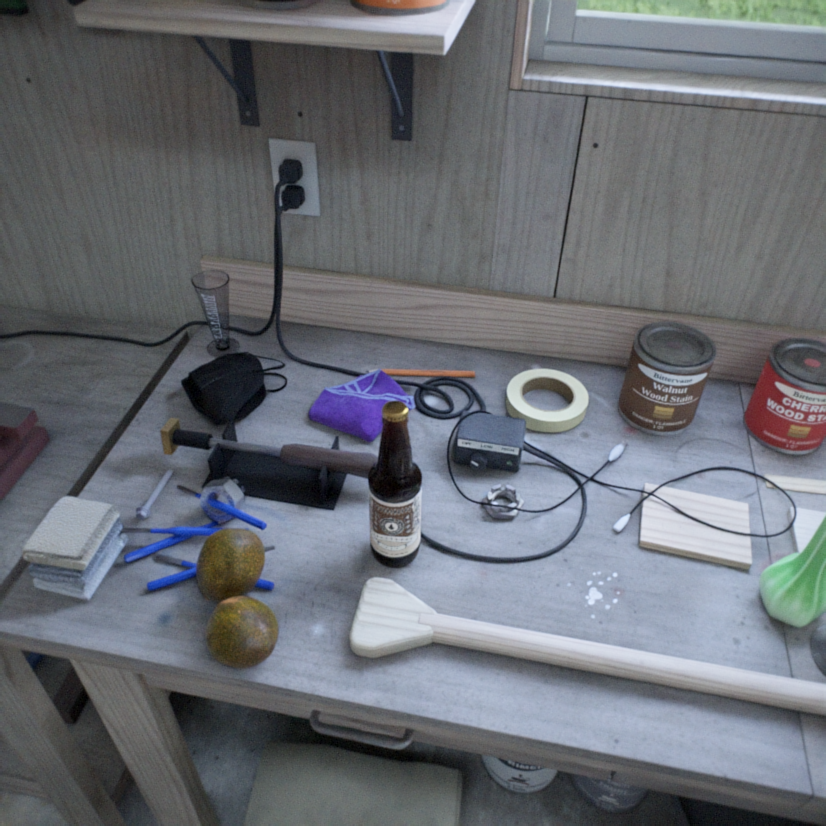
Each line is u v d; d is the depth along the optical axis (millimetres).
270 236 1200
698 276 1100
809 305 1095
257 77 1038
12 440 1073
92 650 824
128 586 884
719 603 879
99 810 1363
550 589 890
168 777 1168
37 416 1187
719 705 786
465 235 1131
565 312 1162
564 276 1143
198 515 965
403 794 1499
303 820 1461
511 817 1554
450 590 886
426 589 887
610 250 1101
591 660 794
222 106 1075
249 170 1132
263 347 1229
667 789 875
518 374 1151
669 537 935
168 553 920
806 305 1096
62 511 879
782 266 1065
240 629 756
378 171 1092
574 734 761
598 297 1155
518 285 1169
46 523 861
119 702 1021
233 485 943
